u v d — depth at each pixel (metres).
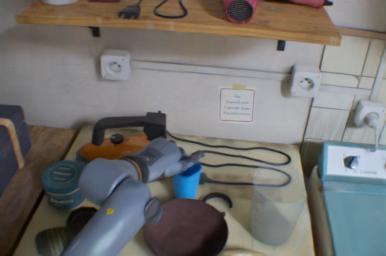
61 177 0.863
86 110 1.135
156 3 0.763
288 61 0.975
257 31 0.671
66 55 1.035
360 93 0.990
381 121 0.998
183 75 1.033
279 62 0.980
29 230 0.822
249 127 1.105
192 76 1.032
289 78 0.990
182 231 0.844
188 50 0.989
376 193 0.925
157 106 1.099
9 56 1.055
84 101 1.117
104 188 0.583
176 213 0.859
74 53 1.029
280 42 0.944
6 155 0.930
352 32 0.899
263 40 0.951
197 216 0.858
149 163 0.699
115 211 0.547
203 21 0.686
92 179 0.593
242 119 1.091
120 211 0.549
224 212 0.880
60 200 0.853
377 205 0.896
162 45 0.989
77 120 1.160
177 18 0.694
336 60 0.950
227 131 1.122
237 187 0.967
